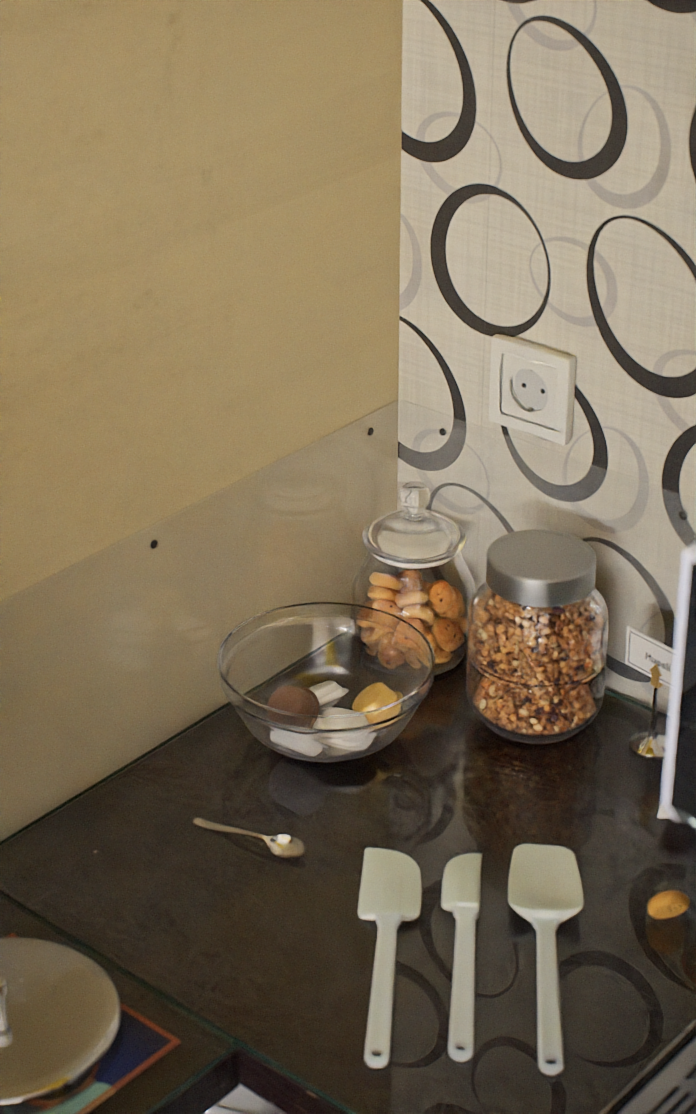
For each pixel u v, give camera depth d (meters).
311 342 1.880
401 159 1.900
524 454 1.922
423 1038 1.531
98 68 1.578
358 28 1.798
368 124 1.848
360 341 1.936
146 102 1.628
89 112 1.585
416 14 1.828
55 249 1.600
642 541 1.861
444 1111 1.463
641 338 1.782
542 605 1.794
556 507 1.918
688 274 1.725
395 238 1.930
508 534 1.861
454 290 1.911
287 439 1.895
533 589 1.788
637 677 1.922
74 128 1.578
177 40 1.634
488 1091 1.480
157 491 1.778
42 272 1.597
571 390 1.843
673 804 1.180
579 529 1.908
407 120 1.878
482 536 1.997
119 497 1.743
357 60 1.810
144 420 1.738
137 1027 1.537
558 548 1.836
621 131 1.721
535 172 1.798
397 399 2.010
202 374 1.777
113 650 1.797
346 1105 1.471
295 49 1.744
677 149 1.690
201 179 1.703
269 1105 1.873
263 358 1.834
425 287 1.935
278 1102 1.517
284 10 1.719
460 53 1.810
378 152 1.871
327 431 1.938
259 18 1.698
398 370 1.996
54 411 1.653
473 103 1.819
